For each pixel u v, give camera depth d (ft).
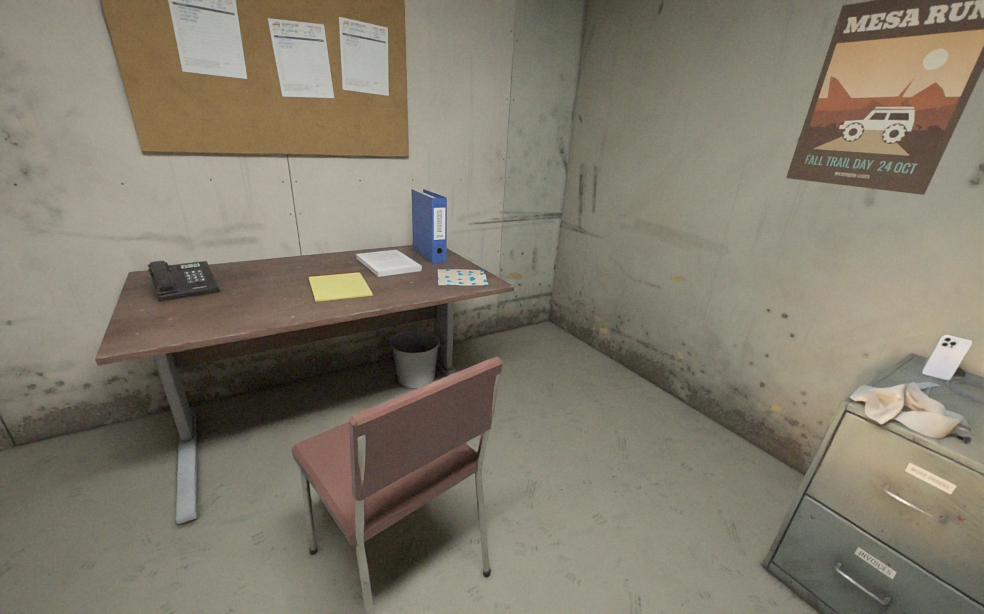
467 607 4.308
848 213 5.322
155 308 4.745
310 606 4.224
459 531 5.104
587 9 8.104
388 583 4.481
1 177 4.887
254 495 5.398
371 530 3.368
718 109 6.413
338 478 3.750
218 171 5.972
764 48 5.761
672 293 7.673
